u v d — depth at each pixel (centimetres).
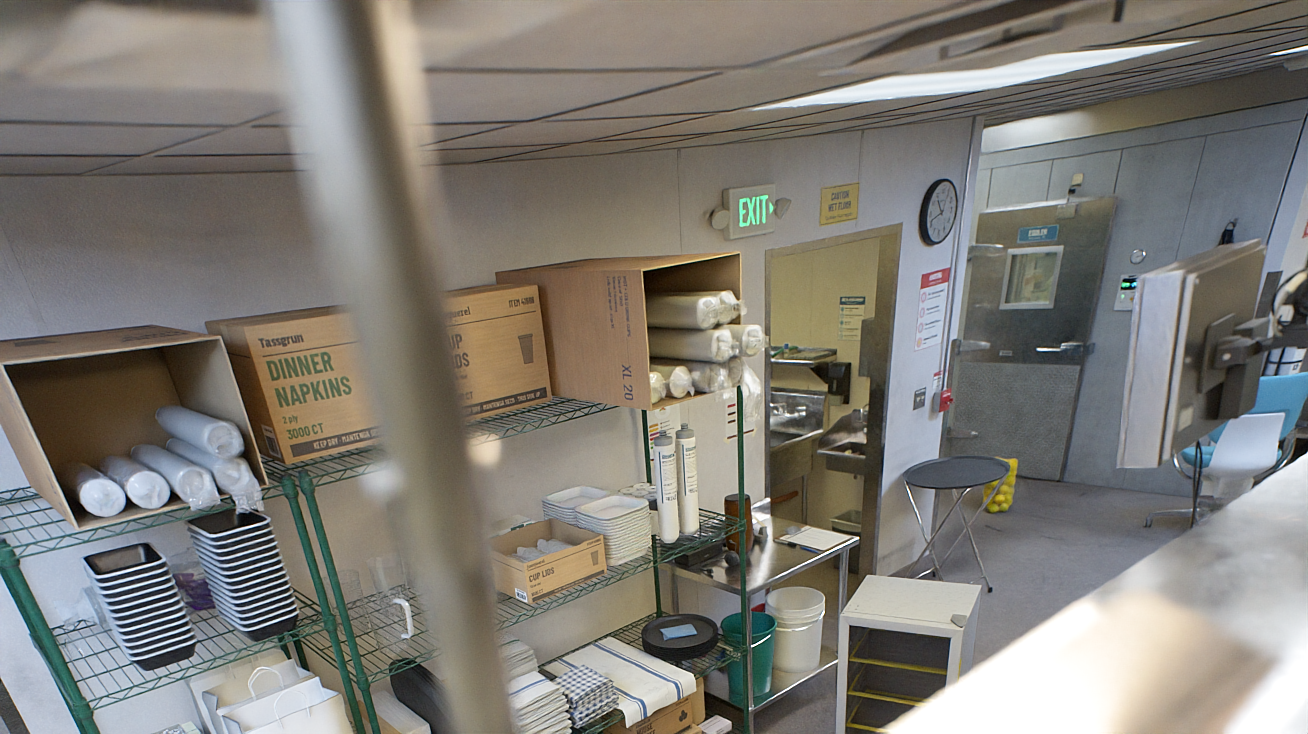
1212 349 167.0
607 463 380.1
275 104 129.7
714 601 457.7
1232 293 168.7
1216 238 599.7
